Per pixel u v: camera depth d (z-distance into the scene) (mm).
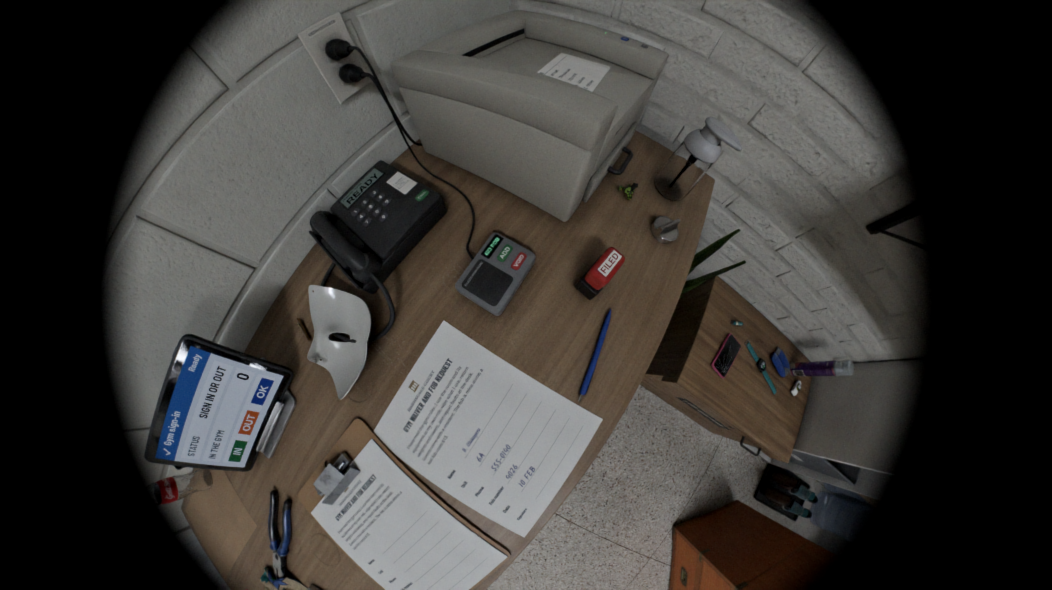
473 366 306
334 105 249
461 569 217
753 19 152
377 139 358
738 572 400
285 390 273
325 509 233
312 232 320
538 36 312
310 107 221
